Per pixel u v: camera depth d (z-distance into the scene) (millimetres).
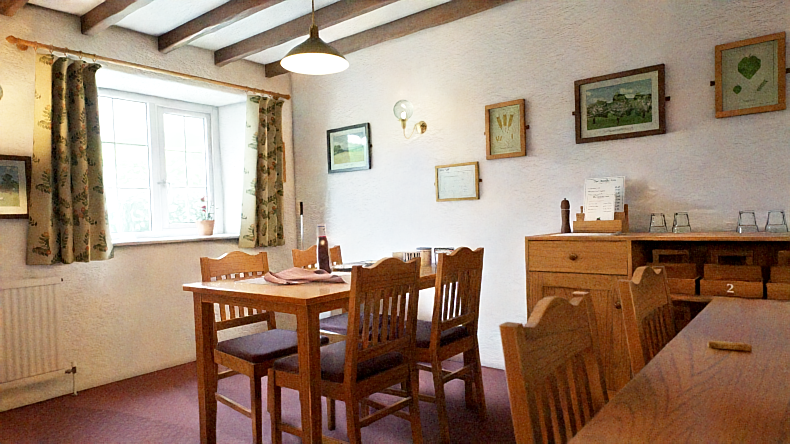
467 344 2439
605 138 2803
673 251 2361
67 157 2987
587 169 2896
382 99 3820
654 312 1326
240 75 4077
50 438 2472
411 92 3652
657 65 2632
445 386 2988
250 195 4014
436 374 2223
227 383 3187
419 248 2652
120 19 2982
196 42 3697
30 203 2943
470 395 2628
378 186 3878
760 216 2411
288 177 4434
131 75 3443
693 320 1198
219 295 2098
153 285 3515
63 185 2984
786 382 769
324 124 4219
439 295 2198
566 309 915
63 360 3032
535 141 3081
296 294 1811
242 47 3674
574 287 2495
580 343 944
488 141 3249
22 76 2959
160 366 3545
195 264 3753
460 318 2369
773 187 2376
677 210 2624
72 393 3119
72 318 3132
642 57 2700
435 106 3526
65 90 2965
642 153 2715
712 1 2500
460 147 3414
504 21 3184
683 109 2591
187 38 3334
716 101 2479
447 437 2216
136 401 2931
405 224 3730
